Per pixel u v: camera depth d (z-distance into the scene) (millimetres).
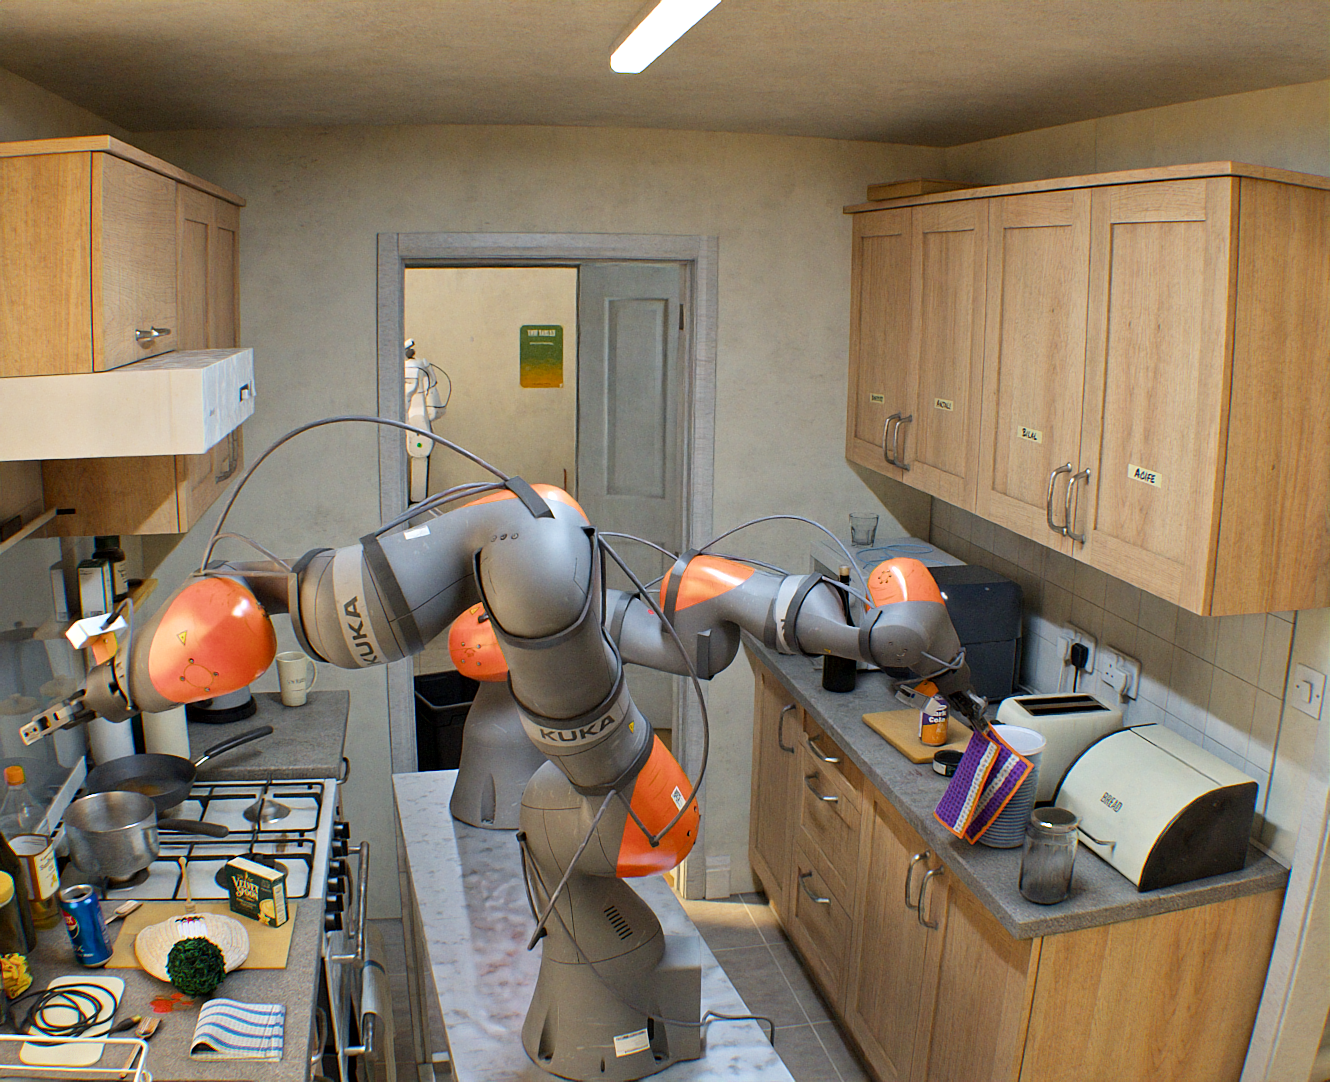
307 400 3290
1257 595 1930
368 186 3207
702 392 3521
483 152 3257
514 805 2344
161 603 3308
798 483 3656
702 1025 1613
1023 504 2531
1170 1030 2101
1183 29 1688
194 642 1264
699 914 3757
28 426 1719
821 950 3128
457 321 7967
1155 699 2560
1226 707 2301
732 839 3854
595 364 5048
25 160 1634
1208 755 2185
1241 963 2108
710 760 3778
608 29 1975
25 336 1690
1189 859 2039
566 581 1251
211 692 1306
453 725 4128
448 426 8097
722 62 2277
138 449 1767
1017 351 2545
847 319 3585
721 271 3473
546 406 8216
